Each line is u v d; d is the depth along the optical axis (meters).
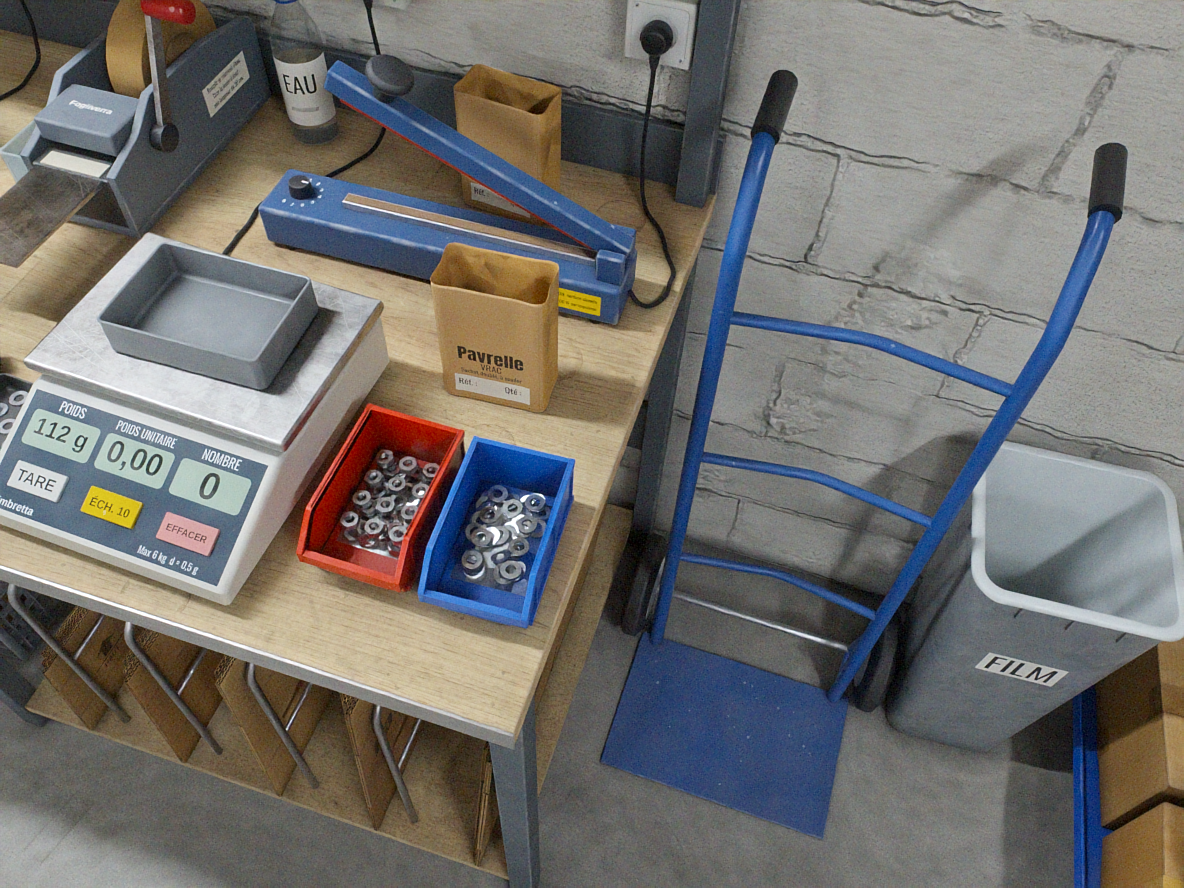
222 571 0.888
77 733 1.730
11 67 1.421
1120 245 1.203
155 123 1.167
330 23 1.307
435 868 1.620
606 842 1.656
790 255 1.372
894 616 1.728
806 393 1.579
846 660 1.782
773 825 1.685
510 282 1.008
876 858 1.659
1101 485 1.455
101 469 0.925
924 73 1.111
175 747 1.552
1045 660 1.418
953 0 1.040
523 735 0.983
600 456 1.039
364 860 1.622
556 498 0.915
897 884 1.635
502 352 1.004
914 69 1.111
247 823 1.650
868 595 1.967
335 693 1.703
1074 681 1.449
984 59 1.078
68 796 1.664
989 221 1.233
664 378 1.573
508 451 0.952
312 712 1.613
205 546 0.892
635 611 1.756
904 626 1.791
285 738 1.413
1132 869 1.432
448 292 0.951
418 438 0.985
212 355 0.905
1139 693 1.550
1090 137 1.109
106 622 1.555
